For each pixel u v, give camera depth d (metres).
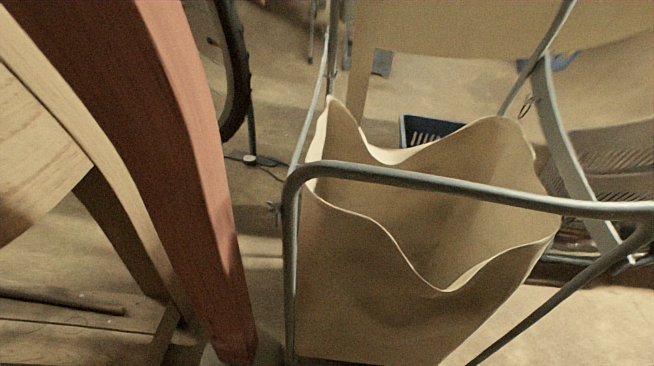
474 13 0.801
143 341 0.860
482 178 0.847
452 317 0.681
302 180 0.347
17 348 0.811
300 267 0.615
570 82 2.558
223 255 0.515
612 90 2.476
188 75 0.322
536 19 0.818
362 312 0.706
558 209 0.351
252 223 1.399
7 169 0.455
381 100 2.244
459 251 0.953
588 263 1.276
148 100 0.308
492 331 1.237
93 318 0.878
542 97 0.669
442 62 2.659
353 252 0.576
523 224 0.629
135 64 0.292
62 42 0.298
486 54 0.839
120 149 0.351
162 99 0.305
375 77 2.428
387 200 0.951
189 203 0.414
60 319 0.865
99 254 1.220
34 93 0.497
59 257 1.191
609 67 2.615
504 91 2.499
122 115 0.323
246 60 0.943
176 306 0.984
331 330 0.798
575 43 0.851
